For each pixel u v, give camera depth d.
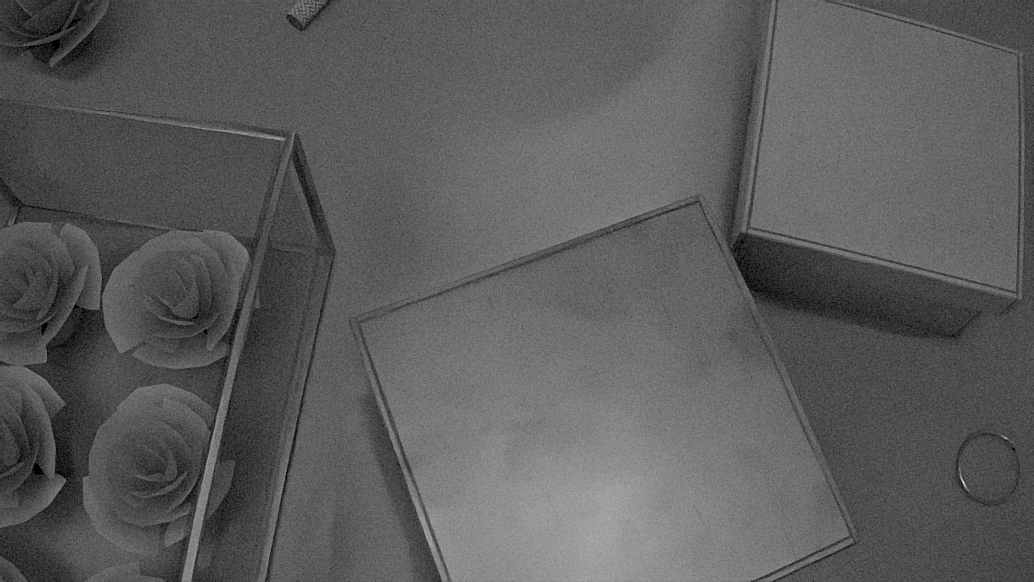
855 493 0.384
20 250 0.375
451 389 0.315
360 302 0.409
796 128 0.378
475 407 0.313
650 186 0.429
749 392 0.316
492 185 0.428
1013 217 0.367
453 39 0.453
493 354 0.319
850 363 0.403
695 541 0.300
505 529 0.300
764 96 0.382
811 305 0.412
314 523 0.378
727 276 0.329
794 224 0.364
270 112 0.439
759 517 0.302
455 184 0.428
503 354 0.319
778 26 0.394
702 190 0.429
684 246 0.333
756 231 0.363
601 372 0.318
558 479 0.306
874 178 0.371
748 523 0.302
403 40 0.452
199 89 0.443
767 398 0.315
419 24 0.456
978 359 0.404
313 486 0.383
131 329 0.366
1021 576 0.372
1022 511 0.381
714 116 0.441
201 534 0.285
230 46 0.451
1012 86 0.388
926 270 0.359
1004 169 0.374
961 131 0.379
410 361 0.318
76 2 0.436
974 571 0.373
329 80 0.445
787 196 0.368
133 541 0.349
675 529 0.301
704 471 0.307
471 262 0.416
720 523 0.302
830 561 0.375
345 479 0.384
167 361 0.370
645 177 0.430
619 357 0.319
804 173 0.371
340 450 0.388
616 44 0.453
